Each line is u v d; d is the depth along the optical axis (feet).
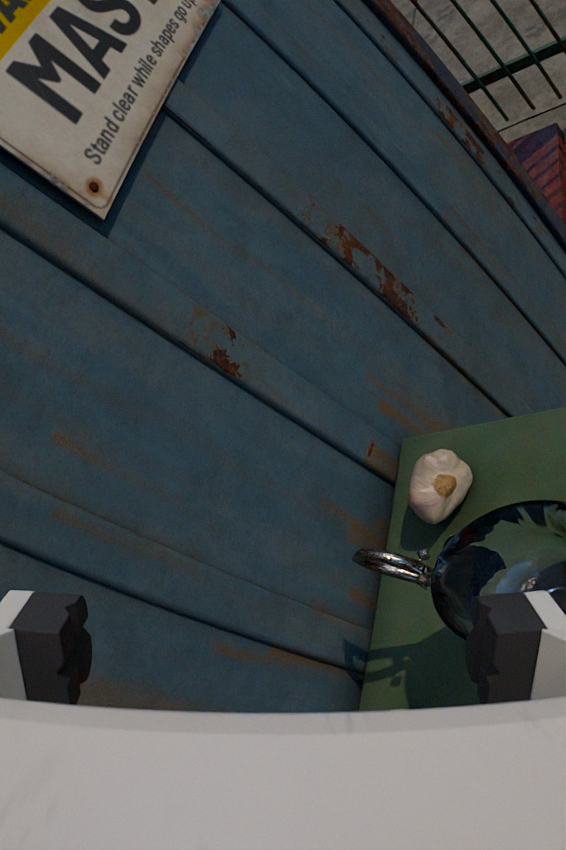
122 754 0.225
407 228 2.859
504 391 3.163
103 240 1.699
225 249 2.048
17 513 1.392
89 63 1.746
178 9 2.051
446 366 2.856
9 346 1.480
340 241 2.446
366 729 0.245
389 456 2.398
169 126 1.974
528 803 0.200
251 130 2.248
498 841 0.185
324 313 2.331
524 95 7.698
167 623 1.634
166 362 1.804
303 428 2.140
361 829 0.193
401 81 3.142
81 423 1.581
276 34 2.436
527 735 0.237
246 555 1.867
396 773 0.220
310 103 2.537
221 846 0.185
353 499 2.246
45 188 1.621
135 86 1.857
